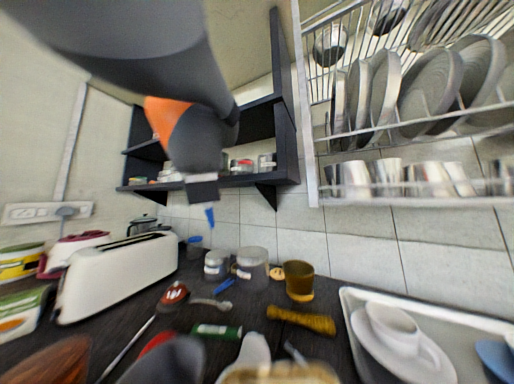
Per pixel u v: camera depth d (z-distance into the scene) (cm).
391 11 28.9
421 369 21.3
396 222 41.2
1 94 55.7
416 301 35.6
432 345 24.0
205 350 25.1
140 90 11.7
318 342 26.1
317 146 55.6
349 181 26.8
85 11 6.7
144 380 15.6
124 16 7.2
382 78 31.6
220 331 27.7
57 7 6.5
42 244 53.4
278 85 40.9
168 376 16.7
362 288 40.8
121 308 34.8
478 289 32.9
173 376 16.7
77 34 7.5
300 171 56.8
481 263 33.3
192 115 21.5
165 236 50.0
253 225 63.4
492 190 20.7
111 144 84.1
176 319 31.5
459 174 29.1
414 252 38.6
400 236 40.4
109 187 81.5
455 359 23.1
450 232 36.2
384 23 30.6
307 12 48.1
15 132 57.6
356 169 26.7
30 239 58.3
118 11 7.0
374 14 30.8
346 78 28.0
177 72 11.1
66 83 70.9
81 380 17.3
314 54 39.9
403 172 25.2
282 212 57.9
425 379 19.8
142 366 15.7
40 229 60.5
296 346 25.5
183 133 22.0
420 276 37.5
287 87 50.0
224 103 17.9
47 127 64.6
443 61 25.5
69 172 69.0
